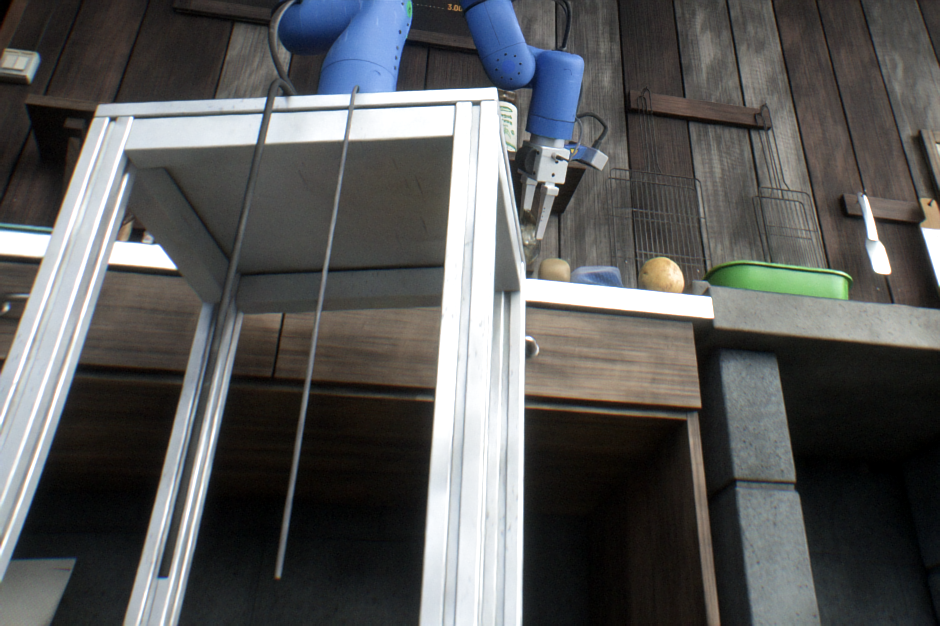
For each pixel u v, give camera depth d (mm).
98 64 2119
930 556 1838
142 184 972
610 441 1450
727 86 2535
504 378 1120
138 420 1345
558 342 1381
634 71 2486
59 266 851
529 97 2349
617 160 2298
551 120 1480
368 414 1342
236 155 934
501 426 1086
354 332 1318
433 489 716
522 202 1534
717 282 1636
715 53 2600
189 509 1042
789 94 2572
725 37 2648
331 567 1632
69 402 1285
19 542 1556
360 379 1281
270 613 1572
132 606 987
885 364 1559
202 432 1091
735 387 1455
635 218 2160
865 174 2463
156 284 1293
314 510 1679
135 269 1296
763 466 1391
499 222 1047
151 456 1470
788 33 2719
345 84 1143
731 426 1416
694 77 2526
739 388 1456
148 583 999
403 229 1136
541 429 1403
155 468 1517
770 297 1499
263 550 1623
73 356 824
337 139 920
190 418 1108
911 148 2558
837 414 1743
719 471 1418
